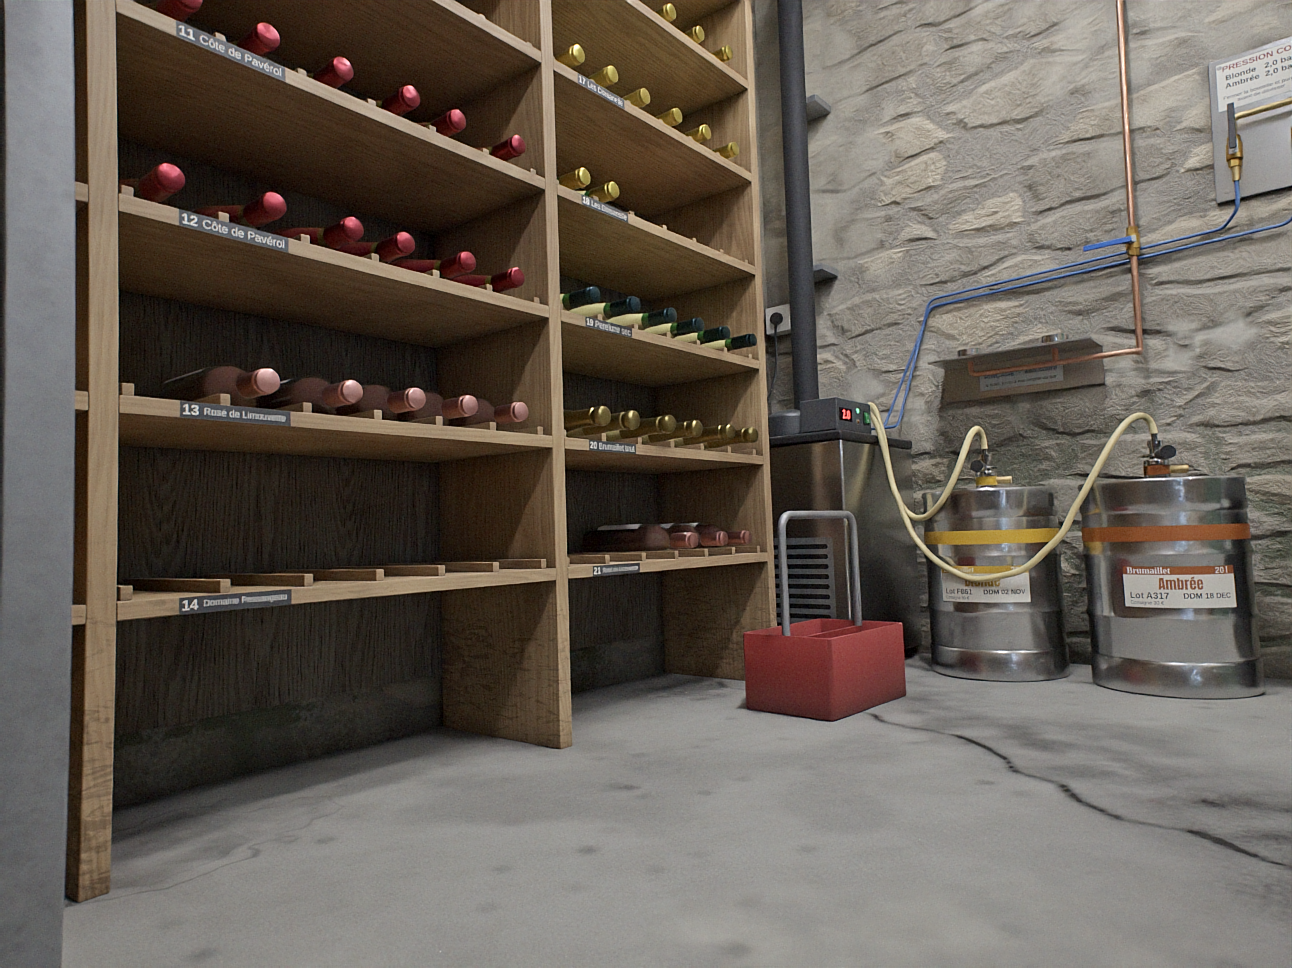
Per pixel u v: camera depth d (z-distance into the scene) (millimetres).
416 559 1576
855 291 2471
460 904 823
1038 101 2168
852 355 2470
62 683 557
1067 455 2096
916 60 2377
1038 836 952
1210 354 1918
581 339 1610
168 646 1241
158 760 1233
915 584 2262
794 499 2057
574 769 1276
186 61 1053
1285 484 1828
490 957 718
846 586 1963
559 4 1675
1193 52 1962
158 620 1233
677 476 2114
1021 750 1307
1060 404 2110
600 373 1954
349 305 1332
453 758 1367
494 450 1442
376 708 1506
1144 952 698
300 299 1293
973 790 1118
